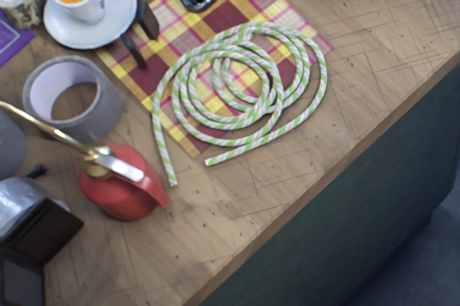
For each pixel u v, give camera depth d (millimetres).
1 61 950
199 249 879
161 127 930
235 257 885
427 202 1601
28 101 878
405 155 1192
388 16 996
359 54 975
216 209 897
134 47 905
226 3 992
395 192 1315
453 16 1000
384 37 985
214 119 927
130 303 855
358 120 943
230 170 914
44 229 818
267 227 898
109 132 925
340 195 1072
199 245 881
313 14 993
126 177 796
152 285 863
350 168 1019
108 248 876
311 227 1072
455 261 1789
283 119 940
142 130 928
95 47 962
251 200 902
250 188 907
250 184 909
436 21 996
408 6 1003
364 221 1289
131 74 951
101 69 954
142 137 925
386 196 1285
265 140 921
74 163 910
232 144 919
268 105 928
